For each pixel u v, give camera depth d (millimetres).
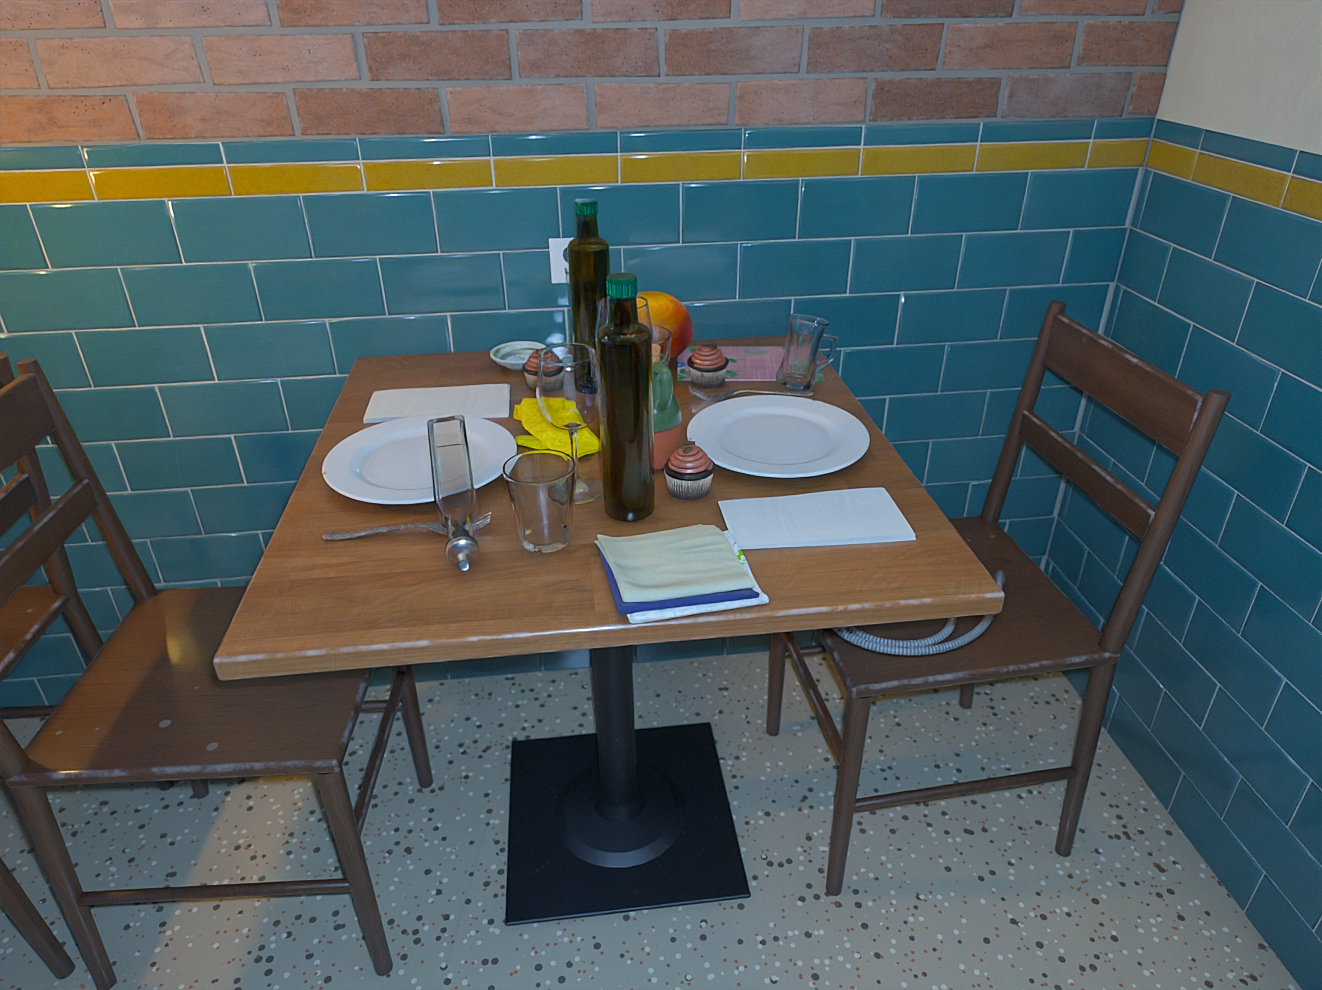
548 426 1226
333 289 1478
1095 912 1437
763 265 1549
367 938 1307
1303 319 1236
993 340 1680
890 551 1002
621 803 1551
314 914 1444
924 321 1640
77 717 1191
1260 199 1297
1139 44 1445
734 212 1497
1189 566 1501
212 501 1642
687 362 1402
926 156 1490
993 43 1415
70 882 1218
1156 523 1194
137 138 1333
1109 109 1489
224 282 1450
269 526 1683
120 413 1538
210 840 1570
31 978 1354
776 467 1137
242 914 1445
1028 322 1667
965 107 1460
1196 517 1476
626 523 1057
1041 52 1432
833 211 1517
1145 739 1653
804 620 916
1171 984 1334
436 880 1497
